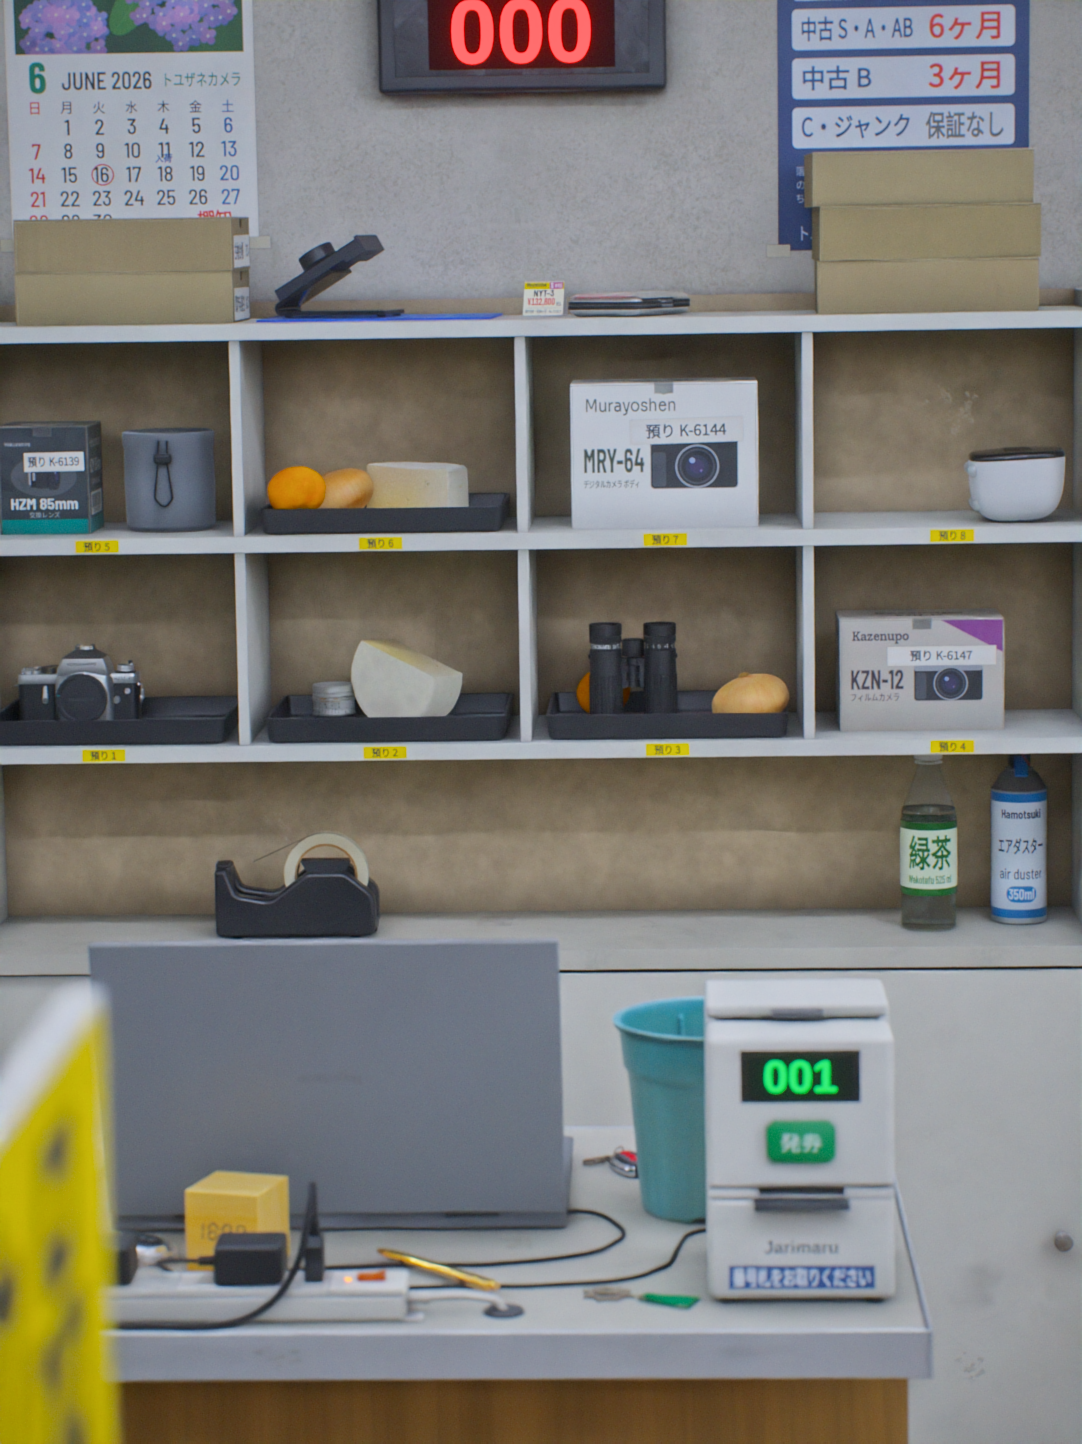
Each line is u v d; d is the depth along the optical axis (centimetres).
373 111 429.6
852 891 438.3
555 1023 284.7
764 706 413.6
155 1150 290.4
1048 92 426.2
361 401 433.0
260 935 425.3
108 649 438.1
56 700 425.2
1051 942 415.8
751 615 434.5
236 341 409.5
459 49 423.6
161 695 438.6
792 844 437.9
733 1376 265.7
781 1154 269.5
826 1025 272.4
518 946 282.1
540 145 429.3
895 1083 416.3
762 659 435.1
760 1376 265.6
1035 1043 415.1
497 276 431.5
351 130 429.9
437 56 423.8
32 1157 76.9
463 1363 266.4
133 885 441.7
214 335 408.7
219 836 440.5
